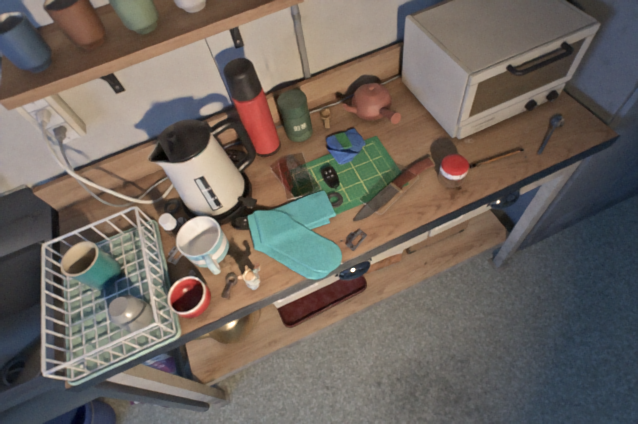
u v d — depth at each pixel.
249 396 1.496
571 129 0.934
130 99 0.894
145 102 0.916
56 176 0.973
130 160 0.972
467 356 1.473
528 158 0.905
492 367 1.441
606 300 1.516
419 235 0.946
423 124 1.003
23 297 1.103
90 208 0.997
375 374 1.481
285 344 1.389
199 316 0.801
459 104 0.858
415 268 1.479
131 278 0.867
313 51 0.997
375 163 0.952
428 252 1.507
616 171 1.284
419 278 1.456
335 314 1.424
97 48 0.645
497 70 0.793
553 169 0.902
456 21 0.880
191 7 0.651
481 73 0.781
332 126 1.041
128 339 0.780
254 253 0.864
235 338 1.361
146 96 0.905
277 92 1.008
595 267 1.590
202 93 0.960
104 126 0.920
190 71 0.901
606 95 0.952
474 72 0.787
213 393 1.392
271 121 0.935
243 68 0.799
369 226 0.863
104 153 0.978
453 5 0.914
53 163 0.941
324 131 1.035
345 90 1.087
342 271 0.908
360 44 1.040
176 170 0.772
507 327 1.510
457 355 1.479
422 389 1.432
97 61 0.625
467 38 0.843
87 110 0.872
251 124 0.904
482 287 1.606
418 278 1.456
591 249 1.632
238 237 0.892
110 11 0.707
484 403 1.383
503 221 1.627
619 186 1.452
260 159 1.011
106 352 0.782
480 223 1.544
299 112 0.937
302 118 0.958
